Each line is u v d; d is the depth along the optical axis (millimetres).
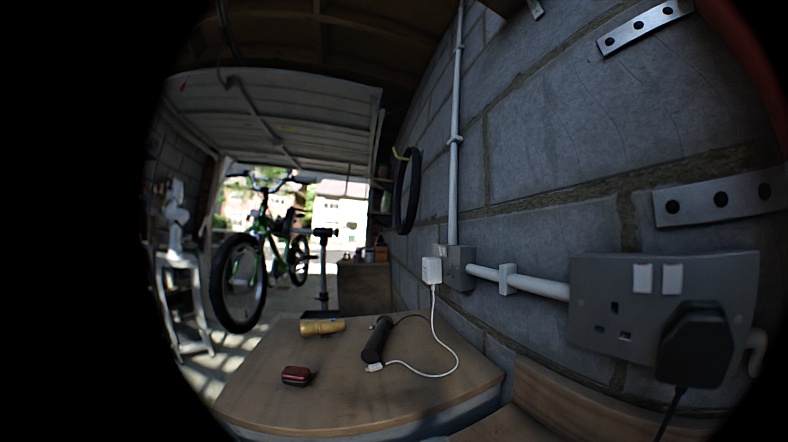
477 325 310
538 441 109
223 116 666
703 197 76
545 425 129
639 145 124
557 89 203
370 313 1203
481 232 329
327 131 1333
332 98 961
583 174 174
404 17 745
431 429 145
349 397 139
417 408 147
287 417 68
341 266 1151
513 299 244
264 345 163
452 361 253
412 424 135
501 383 233
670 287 73
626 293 100
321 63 825
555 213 202
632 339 88
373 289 1256
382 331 287
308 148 1564
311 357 190
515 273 238
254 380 86
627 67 123
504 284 227
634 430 56
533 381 163
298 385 118
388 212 1430
